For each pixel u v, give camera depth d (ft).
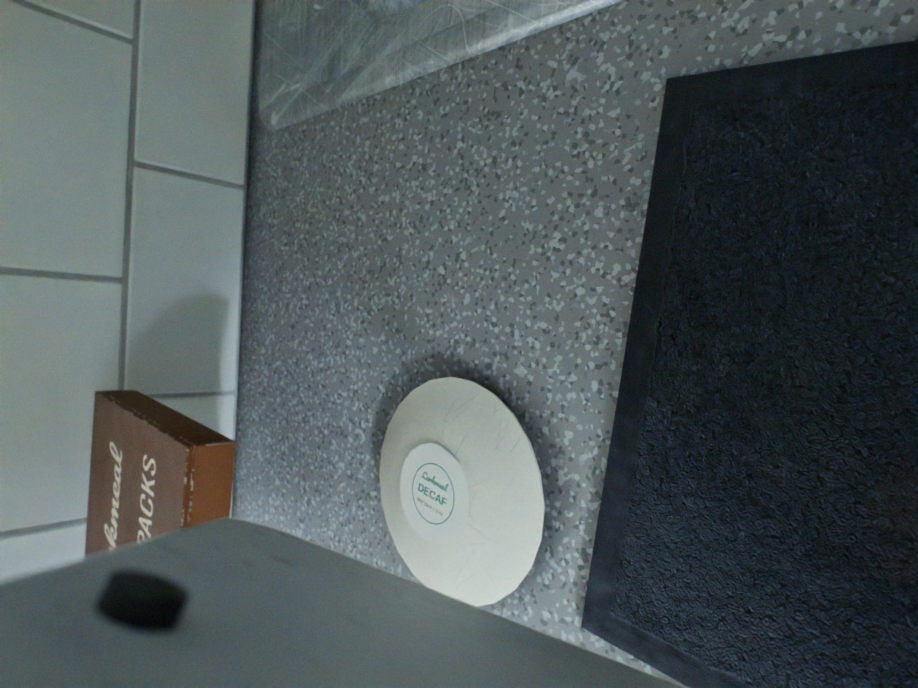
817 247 0.588
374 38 1.096
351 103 1.154
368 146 1.113
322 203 1.214
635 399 0.717
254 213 1.411
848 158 0.572
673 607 0.679
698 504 0.662
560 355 0.809
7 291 1.099
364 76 1.106
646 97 0.732
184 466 0.836
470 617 0.206
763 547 0.615
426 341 0.992
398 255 1.047
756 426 0.623
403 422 0.949
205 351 1.374
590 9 0.786
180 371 1.335
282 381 1.305
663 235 0.698
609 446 0.755
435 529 0.865
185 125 1.316
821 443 0.582
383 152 1.082
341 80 1.158
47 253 1.141
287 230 1.306
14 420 1.117
